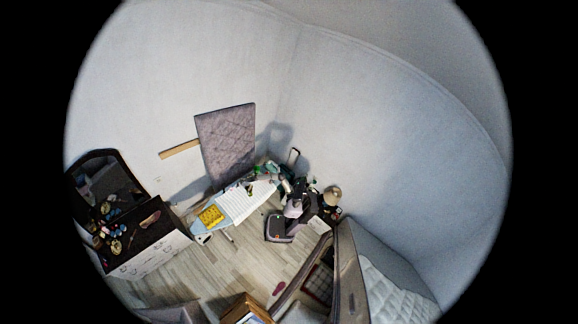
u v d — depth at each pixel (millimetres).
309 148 2025
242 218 1290
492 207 545
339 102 1482
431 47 357
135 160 822
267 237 1784
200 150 1389
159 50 576
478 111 448
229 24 809
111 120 528
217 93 1153
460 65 276
